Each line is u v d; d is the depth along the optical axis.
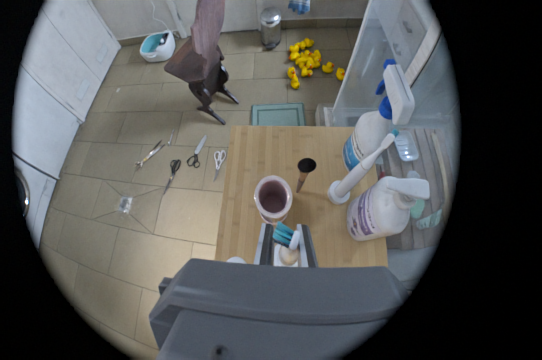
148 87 1.942
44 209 1.483
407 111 0.276
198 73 1.252
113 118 1.846
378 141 0.360
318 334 0.056
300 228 0.136
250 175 0.537
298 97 1.580
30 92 1.339
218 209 1.302
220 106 1.677
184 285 0.078
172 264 1.195
